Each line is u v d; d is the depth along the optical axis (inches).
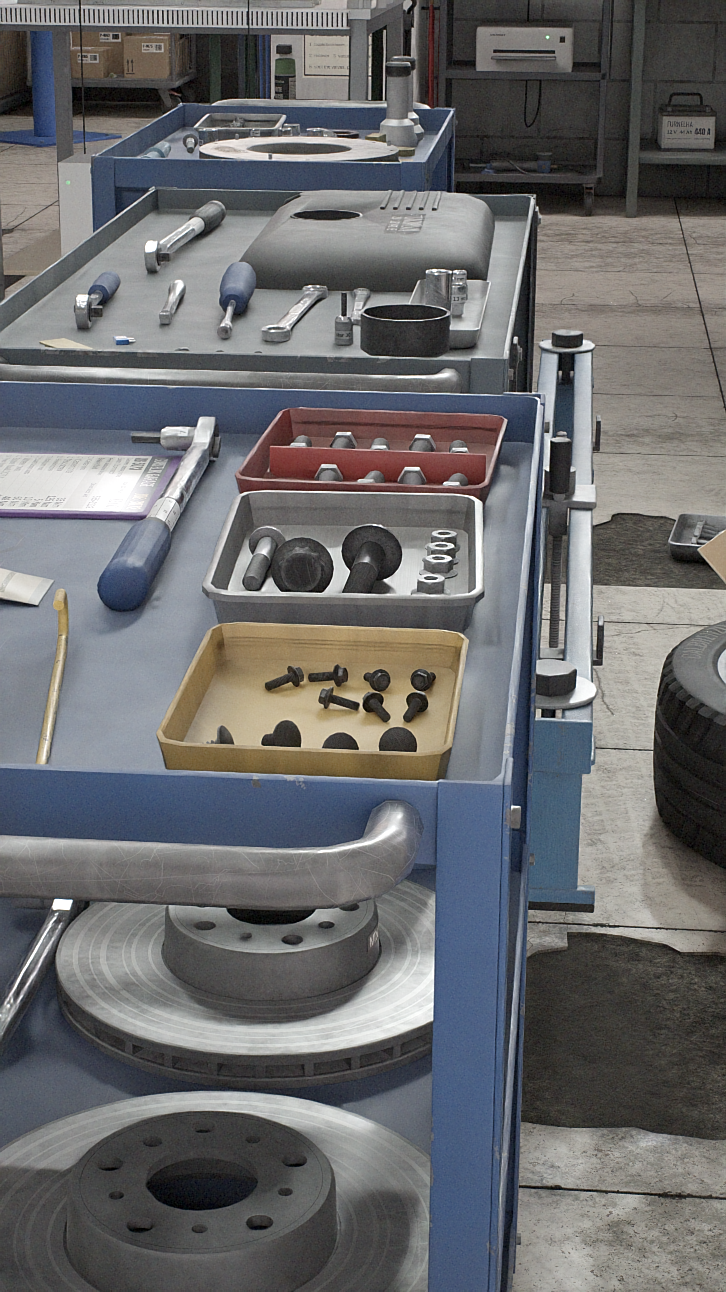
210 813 38.96
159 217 111.81
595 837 120.84
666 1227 86.32
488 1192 40.73
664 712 119.75
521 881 67.10
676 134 334.41
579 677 73.70
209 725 44.70
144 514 59.08
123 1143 51.88
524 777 70.11
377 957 63.65
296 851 35.47
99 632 50.52
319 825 38.84
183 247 103.20
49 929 64.74
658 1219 86.83
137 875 35.31
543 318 258.24
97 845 35.59
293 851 35.47
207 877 35.22
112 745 44.08
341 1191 52.46
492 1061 39.84
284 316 86.05
